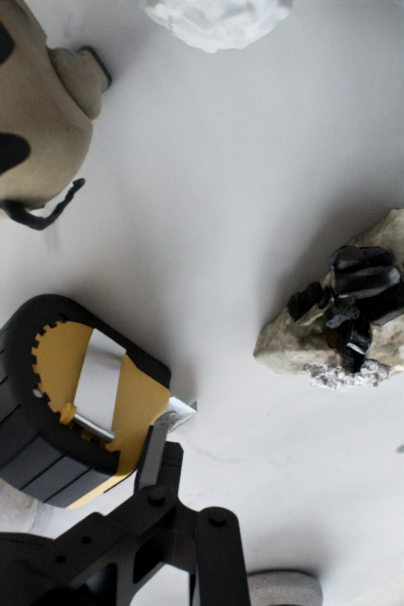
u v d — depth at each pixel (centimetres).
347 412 24.8
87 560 10.8
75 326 19.6
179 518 14.0
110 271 20.0
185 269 20.0
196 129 16.9
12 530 23.8
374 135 17.0
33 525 26.3
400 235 17.5
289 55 15.5
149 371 21.3
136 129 16.9
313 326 19.3
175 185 18.0
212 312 21.2
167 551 13.7
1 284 20.2
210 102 16.4
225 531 13.0
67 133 11.0
